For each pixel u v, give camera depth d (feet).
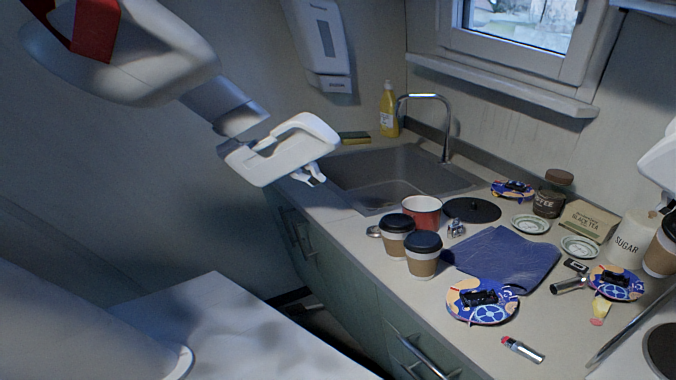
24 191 2.486
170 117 2.630
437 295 1.996
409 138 3.890
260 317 1.858
